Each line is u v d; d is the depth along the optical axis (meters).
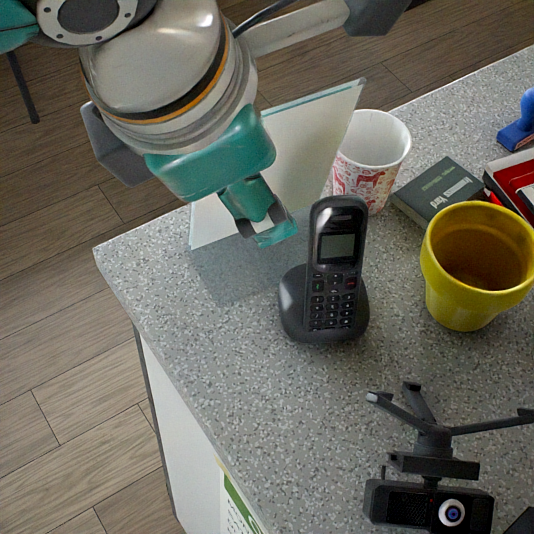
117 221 1.963
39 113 2.168
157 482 1.587
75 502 1.557
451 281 0.666
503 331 0.751
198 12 0.278
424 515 0.610
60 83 2.239
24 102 2.096
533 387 0.718
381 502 0.606
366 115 0.793
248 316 0.750
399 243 0.807
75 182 2.031
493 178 0.821
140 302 0.754
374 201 0.802
